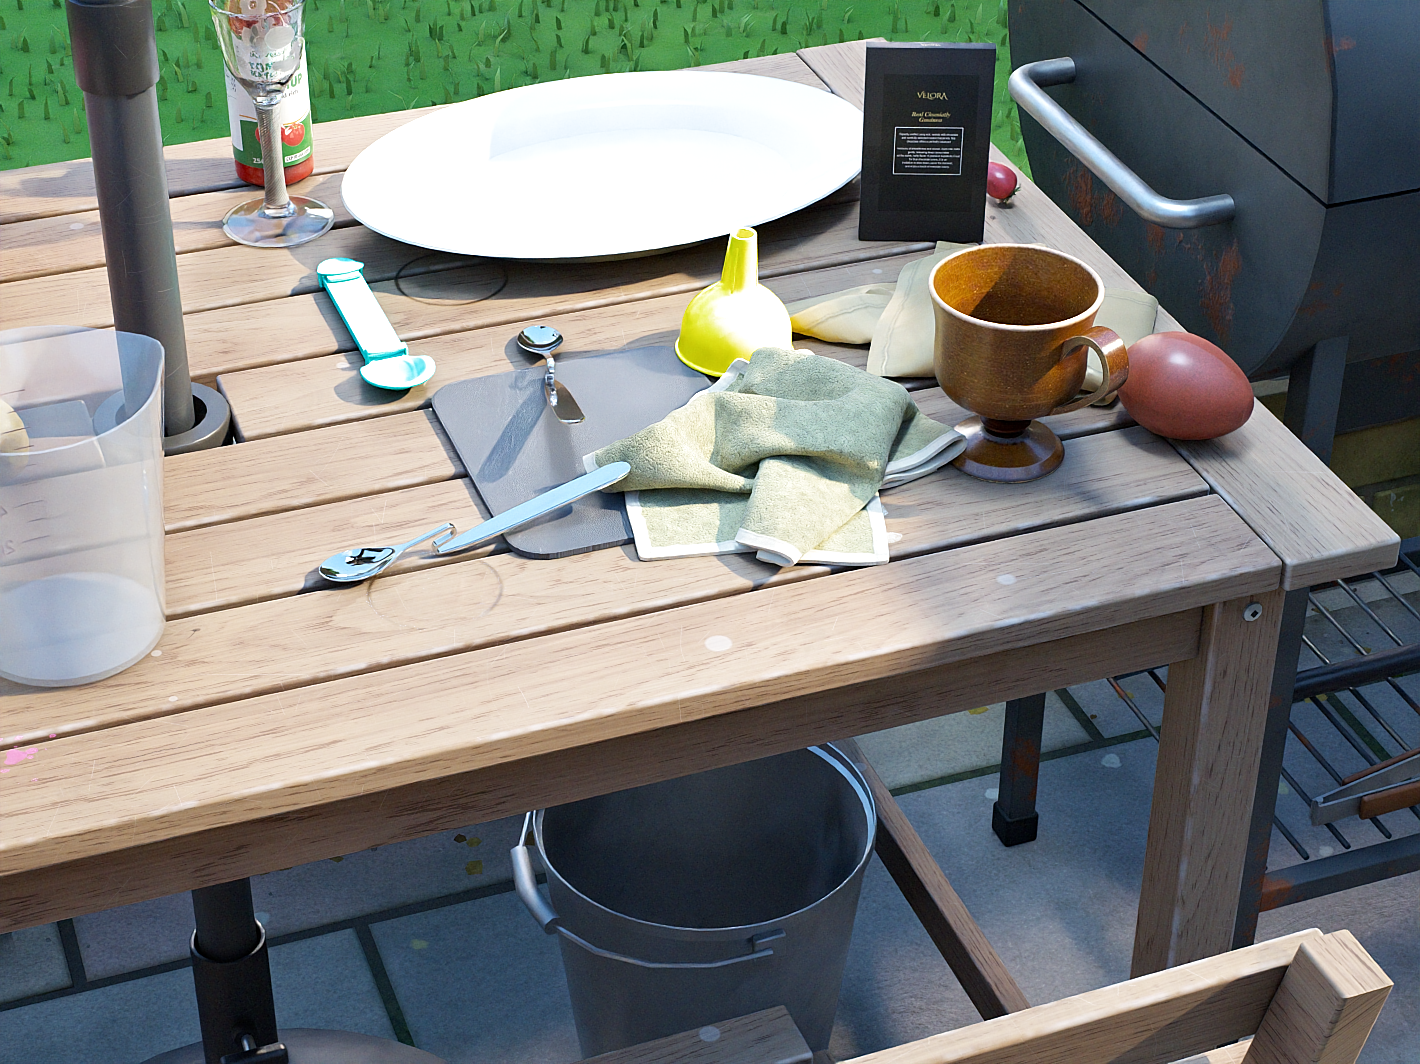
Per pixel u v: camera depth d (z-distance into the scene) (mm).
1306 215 1612
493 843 2335
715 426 1481
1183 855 1566
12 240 1717
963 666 1438
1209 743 1521
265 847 1335
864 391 1488
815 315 1611
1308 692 2127
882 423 1474
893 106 1671
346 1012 2163
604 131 1839
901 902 2278
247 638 1366
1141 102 1780
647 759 1394
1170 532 1450
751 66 1943
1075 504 1472
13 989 2182
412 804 1354
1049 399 1454
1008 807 2314
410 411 1557
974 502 1474
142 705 1320
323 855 1351
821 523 1431
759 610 1388
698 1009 1951
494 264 1695
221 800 1263
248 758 1286
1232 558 1430
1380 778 2035
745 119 1836
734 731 1405
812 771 2084
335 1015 2160
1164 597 1411
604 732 1324
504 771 1364
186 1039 2137
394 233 1670
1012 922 2254
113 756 1287
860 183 1707
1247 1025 1052
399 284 1673
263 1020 1788
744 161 1805
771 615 1385
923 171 1695
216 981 1755
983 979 1943
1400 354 1875
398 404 1555
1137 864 2316
